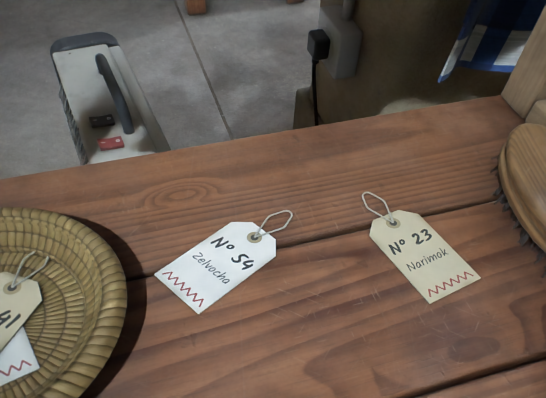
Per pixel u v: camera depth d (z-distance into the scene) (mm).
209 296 367
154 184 433
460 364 345
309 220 416
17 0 1532
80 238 358
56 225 363
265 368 337
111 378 328
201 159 454
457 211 429
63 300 353
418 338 355
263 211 420
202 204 422
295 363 340
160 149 734
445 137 486
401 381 335
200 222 410
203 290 370
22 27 1446
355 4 770
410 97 746
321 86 982
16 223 368
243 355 342
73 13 1502
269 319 359
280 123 1242
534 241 387
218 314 360
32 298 349
